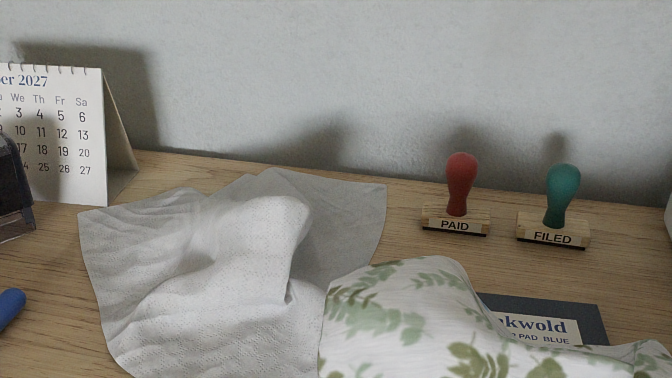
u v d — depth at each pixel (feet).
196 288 1.364
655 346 1.118
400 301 1.030
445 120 1.930
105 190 1.838
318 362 1.019
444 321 0.989
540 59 1.771
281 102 2.030
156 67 2.072
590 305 1.405
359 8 1.817
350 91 1.954
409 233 1.732
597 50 1.723
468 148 1.959
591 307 1.399
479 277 1.563
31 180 1.868
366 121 1.994
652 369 0.994
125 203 1.863
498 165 1.964
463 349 0.958
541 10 1.704
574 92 1.795
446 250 1.662
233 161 2.105
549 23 1.717
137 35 2.029
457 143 1.959
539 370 0.989
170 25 1.984
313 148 2.089
